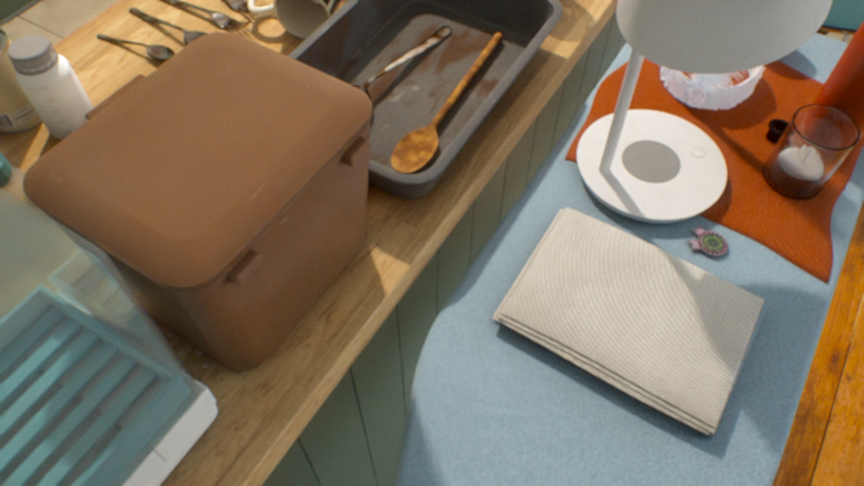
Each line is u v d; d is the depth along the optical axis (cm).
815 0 60.5
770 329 74.8
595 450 67.0
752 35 60.1
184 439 61.0
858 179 87.4
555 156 89.6
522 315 73.3
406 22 100.6
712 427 66.5
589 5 103.4
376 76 90.3
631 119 91.1
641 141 88.8
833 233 82.4
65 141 58.5
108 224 53.3
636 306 73.9
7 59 81.3
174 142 58.2
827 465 153.8
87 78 93.7
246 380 67.9
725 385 68.8
